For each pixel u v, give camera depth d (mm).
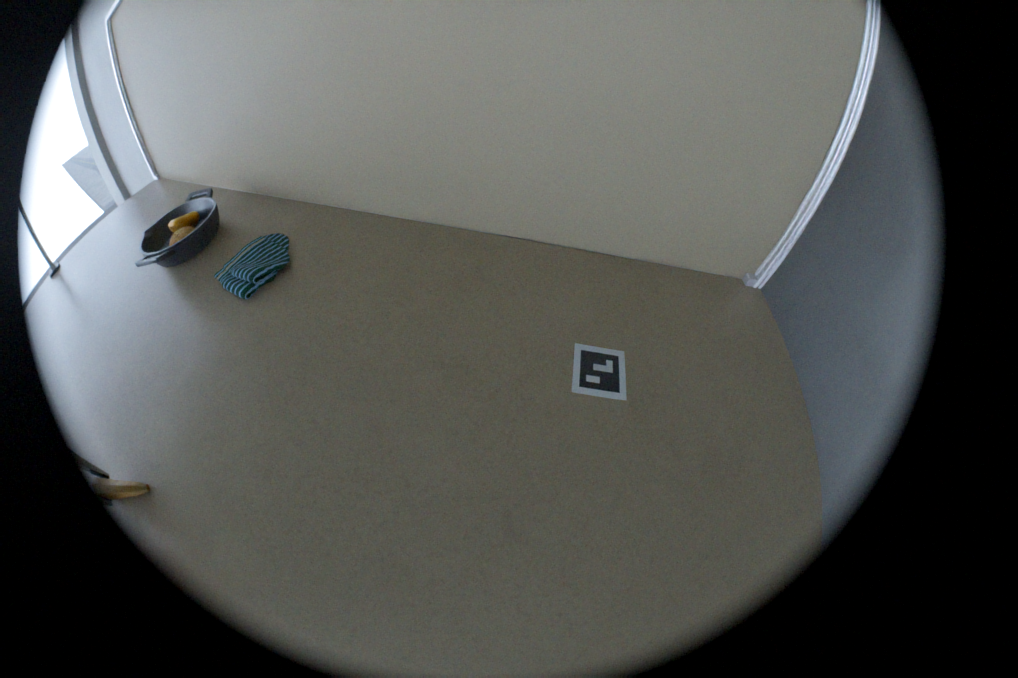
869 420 292
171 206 582
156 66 430
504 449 243
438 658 84
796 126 247
